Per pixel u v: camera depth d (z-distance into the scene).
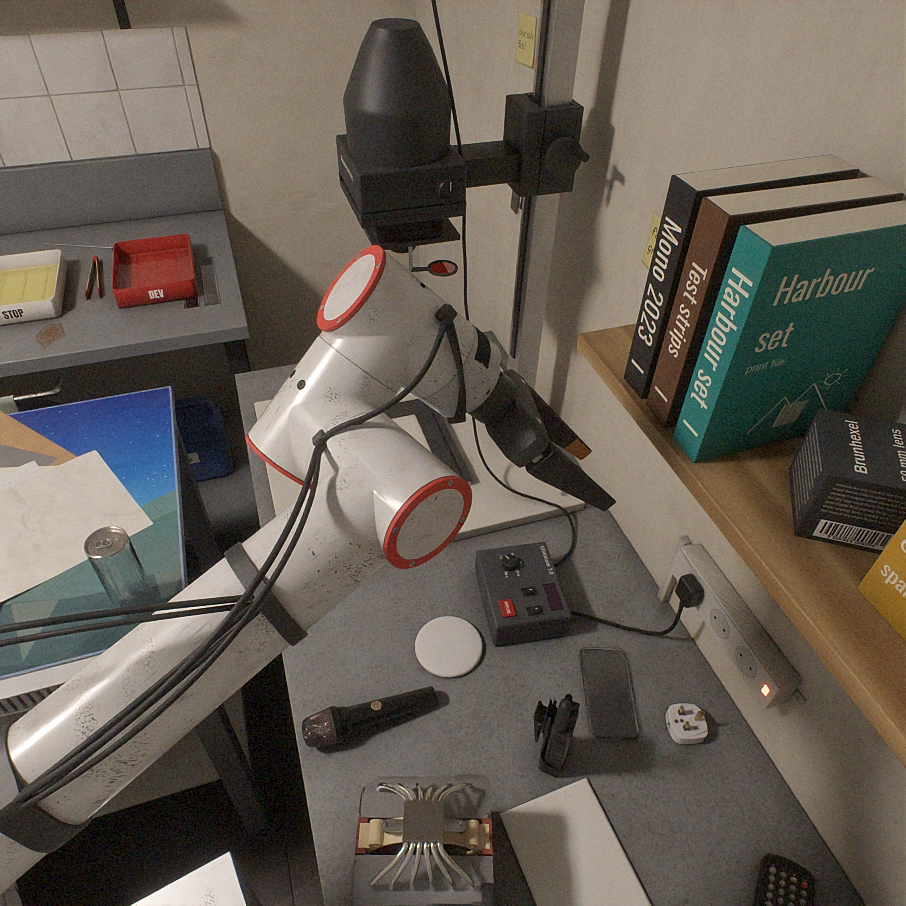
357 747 0.960
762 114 0.742
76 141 1.728
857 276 0.560
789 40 0.689
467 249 1.766
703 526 1.005
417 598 1.138
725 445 0.657
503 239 1.519
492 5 1.331
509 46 1.297
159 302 1.577
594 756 0.957
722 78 0.788
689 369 0.649
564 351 1.336
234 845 1.594
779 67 0.708
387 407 0.508
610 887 0.838
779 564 0.575
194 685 0.437
